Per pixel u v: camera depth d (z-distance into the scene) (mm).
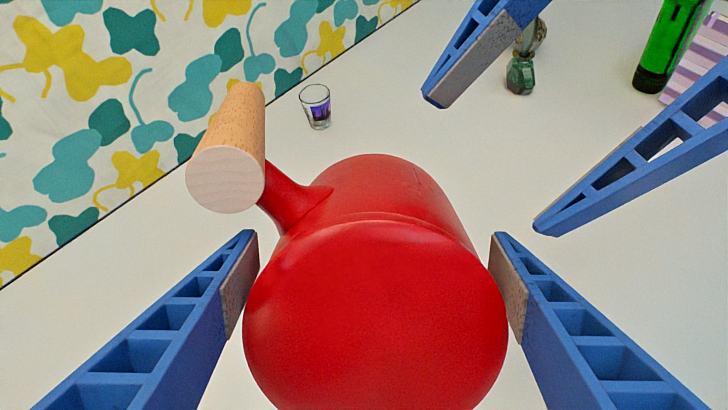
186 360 109
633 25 837
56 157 585
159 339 109
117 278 608
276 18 726
